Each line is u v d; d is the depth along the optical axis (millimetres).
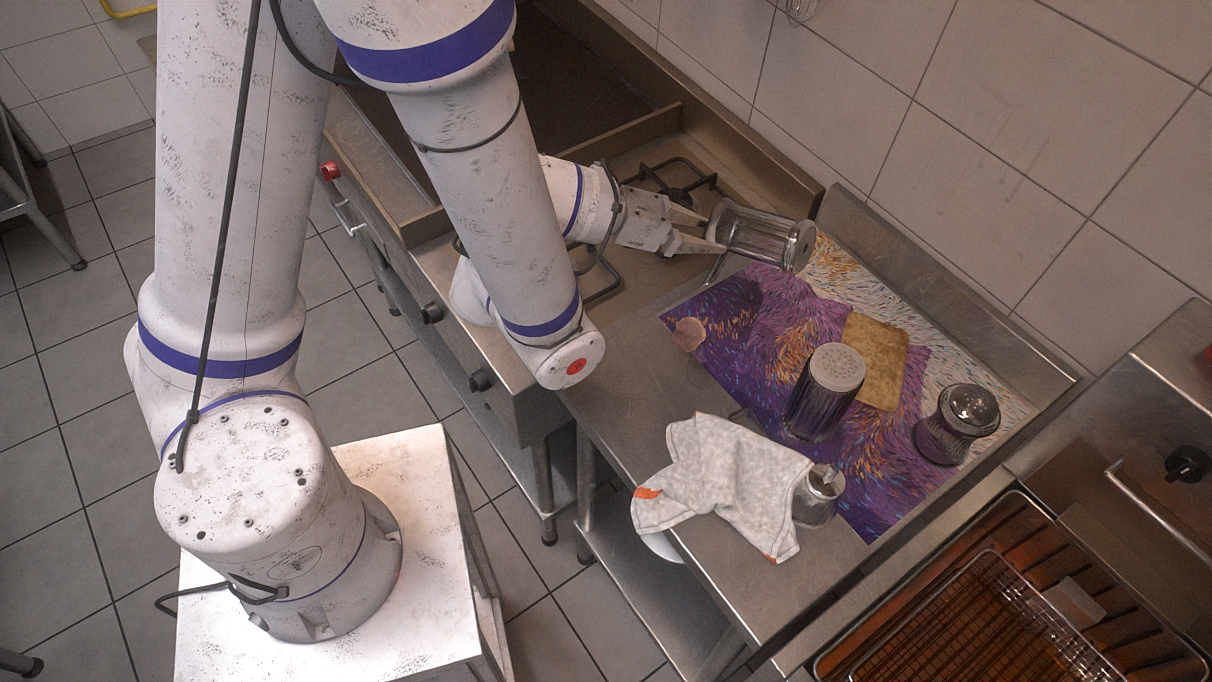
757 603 925
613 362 1134
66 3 2383
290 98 569
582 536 1648
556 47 1693
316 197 2578
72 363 2141
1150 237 877
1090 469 923
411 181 1458
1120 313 954
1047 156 936
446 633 869
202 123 561
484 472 1983
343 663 846
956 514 1005
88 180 2589
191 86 544
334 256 2420
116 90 2654
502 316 796
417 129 538
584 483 1422
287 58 545
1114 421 863
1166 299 896
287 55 543
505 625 1752
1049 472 982
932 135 1066
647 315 1241
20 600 1747
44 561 1803
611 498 1698
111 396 2081
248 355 717
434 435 1022
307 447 697
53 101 2558
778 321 1190
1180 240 850
